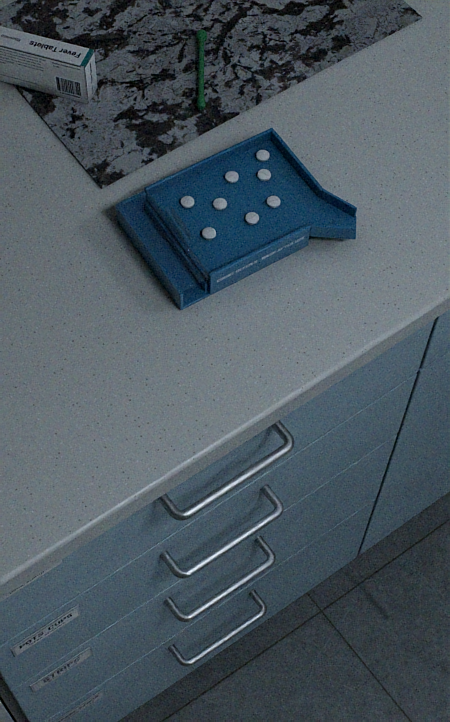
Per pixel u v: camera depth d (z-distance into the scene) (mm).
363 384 1263
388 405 1372
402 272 1170
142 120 1249
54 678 1374
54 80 1240
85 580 1193
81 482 1057
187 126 1247
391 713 1853
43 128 1246
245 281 1161
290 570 1670
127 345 1124
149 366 1114
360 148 1243
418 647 1906
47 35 1305
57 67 1221
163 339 1128
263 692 1866
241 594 1606
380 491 1649
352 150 1241
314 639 1909
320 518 1559
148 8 1328
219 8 1330
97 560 1171
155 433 1081
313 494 1455
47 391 1099
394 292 1159
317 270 1169
